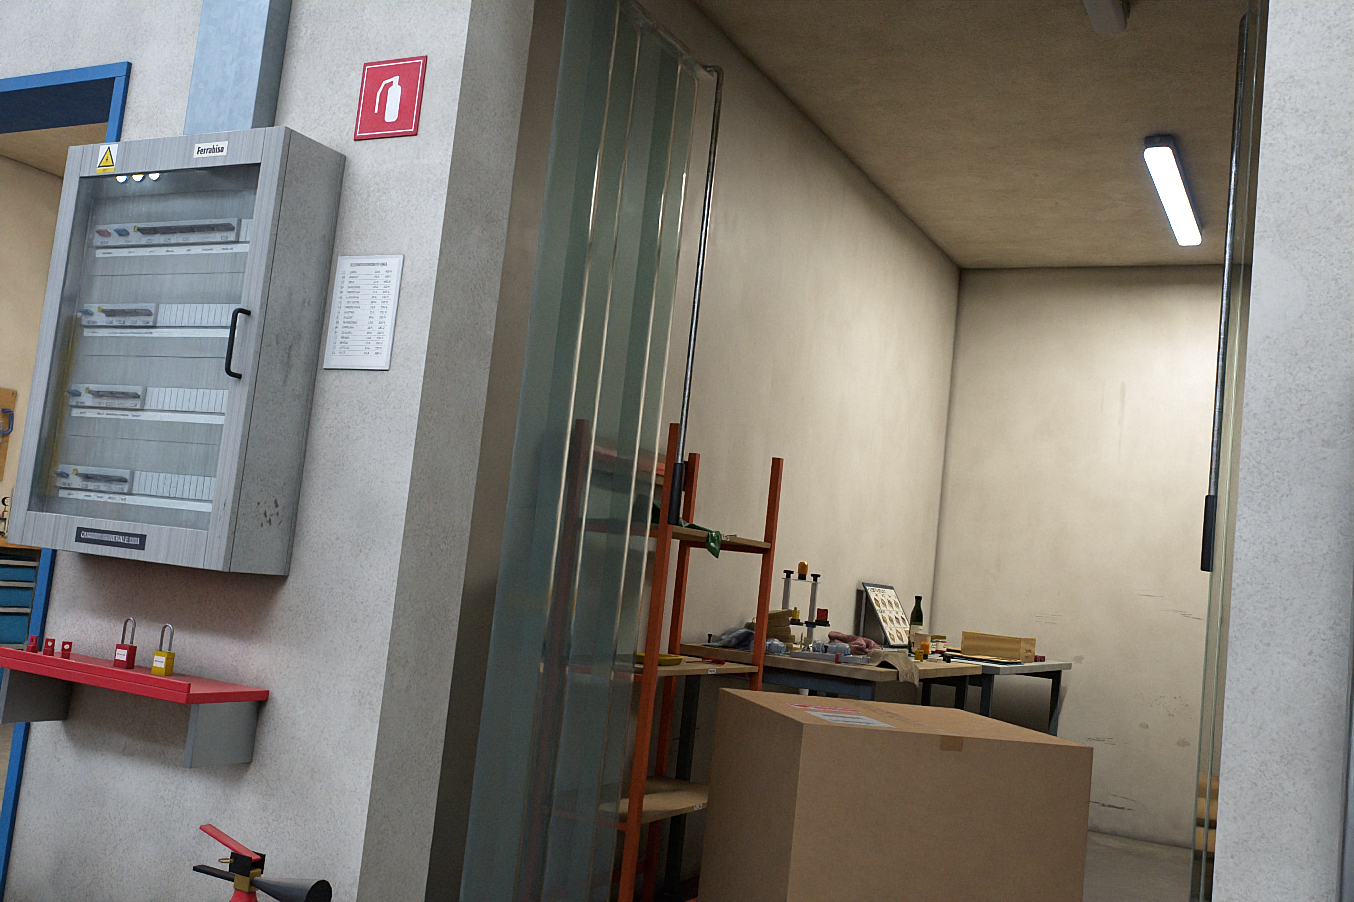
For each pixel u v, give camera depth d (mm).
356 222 2498
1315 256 1692
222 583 2532
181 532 2368
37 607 2761
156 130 2812
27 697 2603
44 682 2636
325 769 2348
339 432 2444
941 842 3070
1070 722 6704
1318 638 1629
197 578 2566
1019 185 5769
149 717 2575
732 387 4707
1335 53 1715
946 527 7153
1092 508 6801
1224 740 1663
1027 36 4270
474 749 3404
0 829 2718
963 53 4455
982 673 5317
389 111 2493
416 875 2422
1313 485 1656
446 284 2414
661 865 4393
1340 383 1658
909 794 3060
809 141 5242
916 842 3055
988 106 4901
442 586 2449
